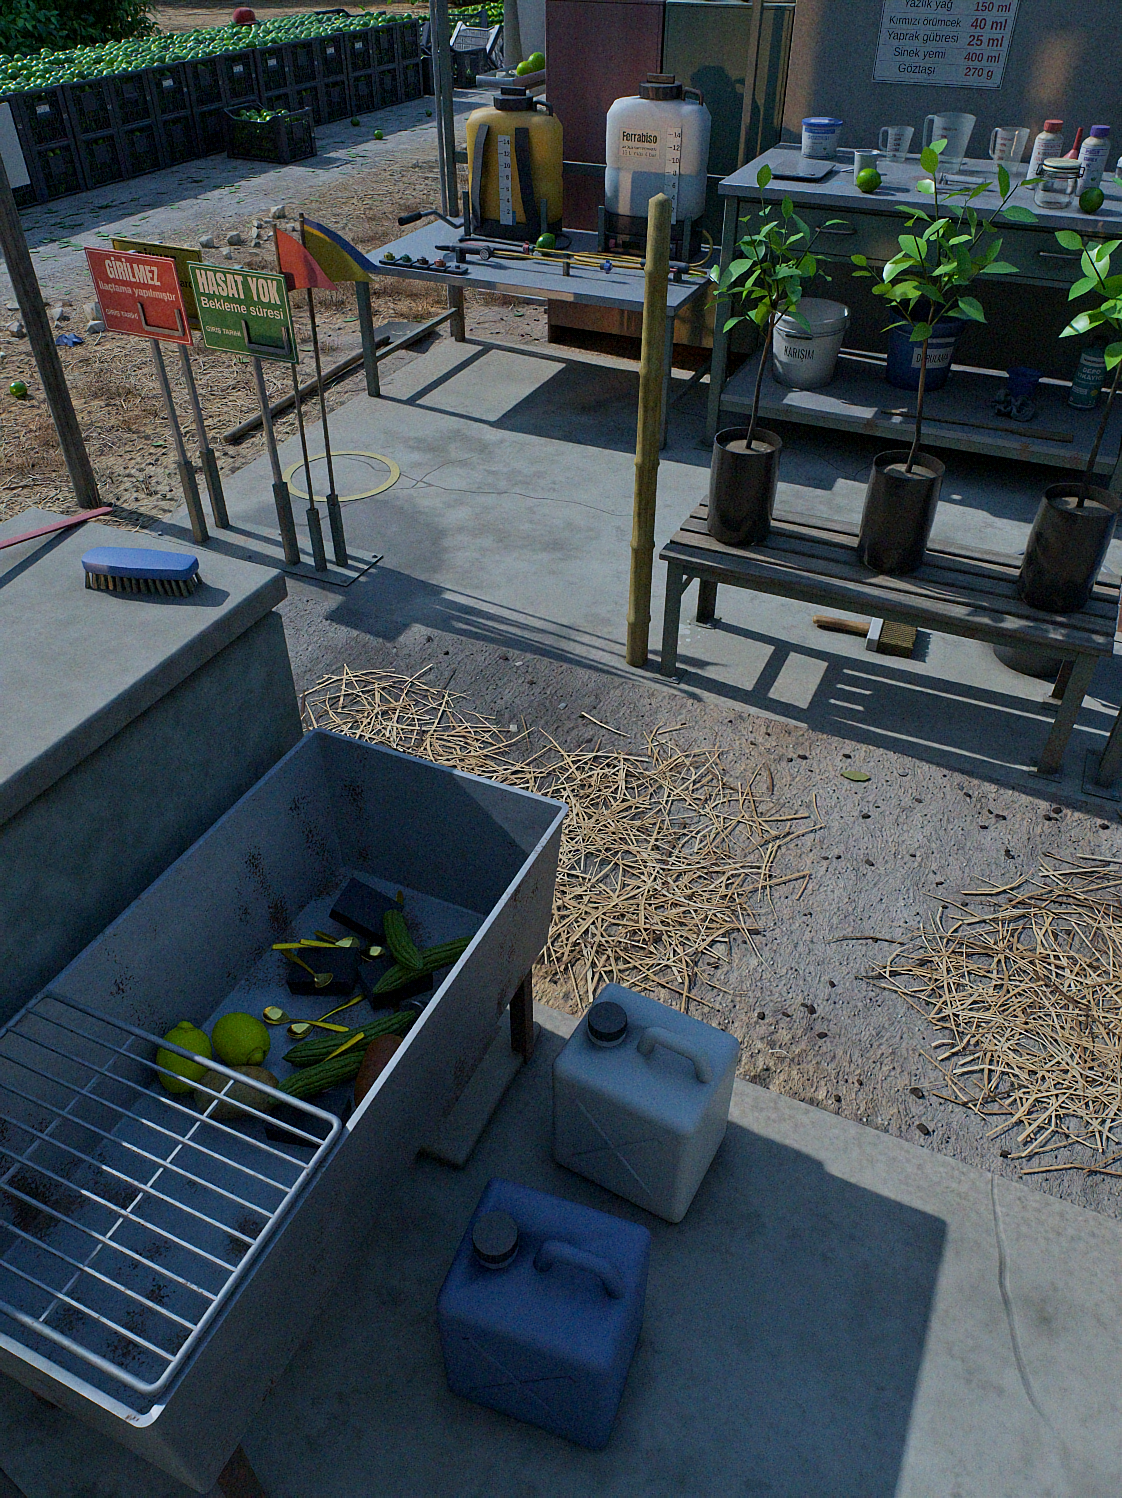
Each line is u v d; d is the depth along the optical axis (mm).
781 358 3778
